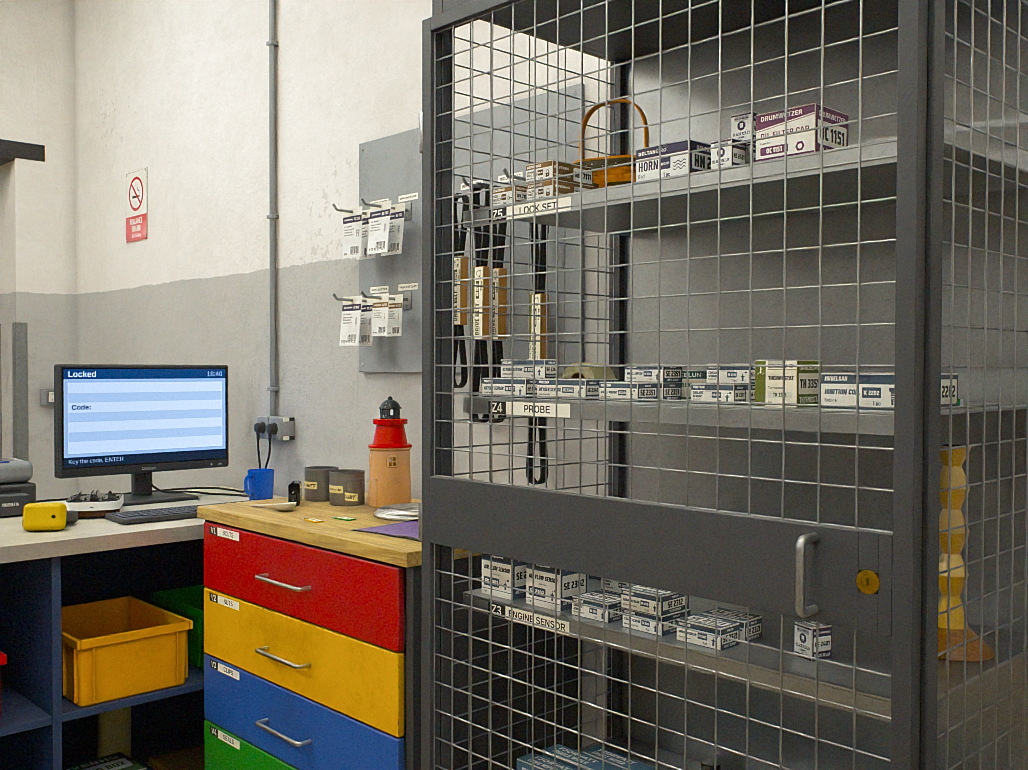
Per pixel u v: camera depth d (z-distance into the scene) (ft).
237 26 11.110
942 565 4.815
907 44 3.784
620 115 7.015
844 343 5.871
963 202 5.366
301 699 7.225
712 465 6.551
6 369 14.402
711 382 5.031
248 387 11.030
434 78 5.855
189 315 12.032
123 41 13.318
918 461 3.813
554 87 7.617
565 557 5.099
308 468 8.852
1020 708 5.188
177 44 12.176
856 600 3.959
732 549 4.374
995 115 5.242
